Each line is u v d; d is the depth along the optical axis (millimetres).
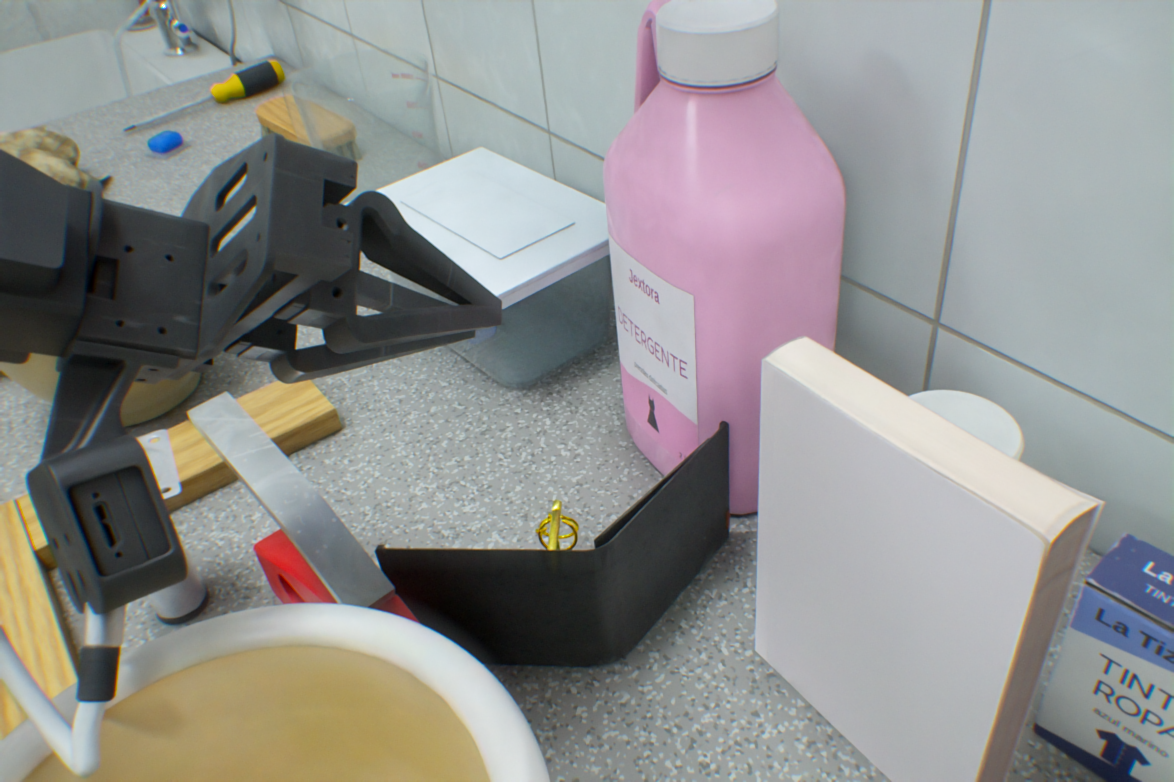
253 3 1322
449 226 678
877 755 434
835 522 382
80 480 267
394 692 345
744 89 448
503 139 889
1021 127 452
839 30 515
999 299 506
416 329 330
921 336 564
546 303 774
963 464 322
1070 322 477
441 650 311
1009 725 372
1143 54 393
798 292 478
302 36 1217
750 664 489
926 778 408
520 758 278
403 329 325
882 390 356
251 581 567
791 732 457
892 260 556
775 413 386
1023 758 436
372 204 324
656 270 496
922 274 542
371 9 1005
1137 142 410
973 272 512
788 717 464
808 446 376
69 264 279
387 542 581
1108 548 519
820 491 382
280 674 347
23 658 512
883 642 390
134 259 294
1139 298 441
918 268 543
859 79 518
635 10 649
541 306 771
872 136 528
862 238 568
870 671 408
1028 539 298
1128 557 382
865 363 615
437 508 600
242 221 943
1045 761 434
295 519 437
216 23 1521
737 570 538
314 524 436
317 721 367
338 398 700
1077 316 472
